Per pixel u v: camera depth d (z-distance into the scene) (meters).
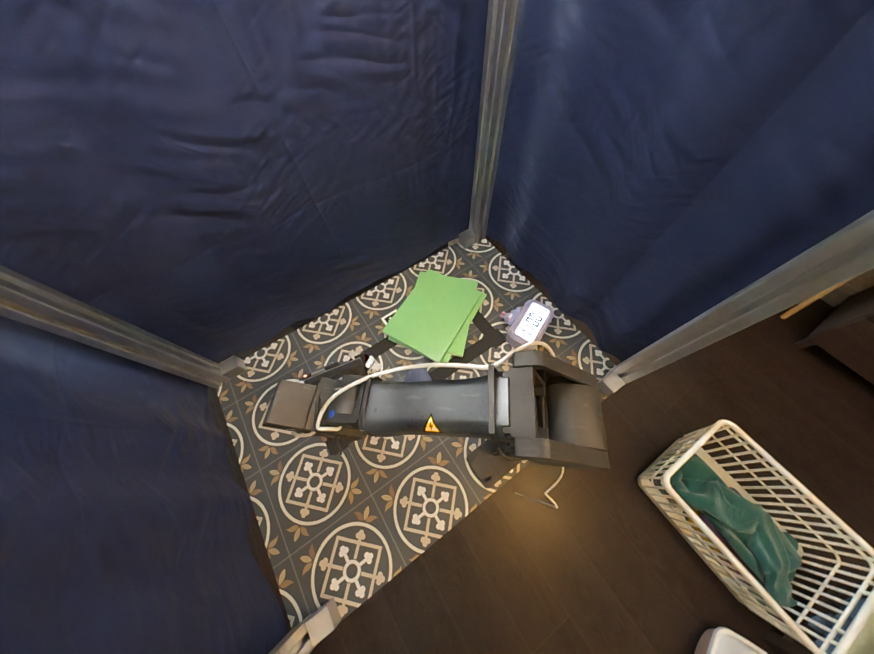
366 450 0.625
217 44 0.336
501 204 0.777
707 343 0.441
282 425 0.352
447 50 0.484
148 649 0.319
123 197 0.388
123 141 0.352
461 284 0.777
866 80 0.254
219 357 0.717
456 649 1.045
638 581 1.120
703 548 1.071
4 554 0.262
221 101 0.371
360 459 0.617
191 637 0.363
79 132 0.328
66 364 0.428
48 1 0.257
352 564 0.535
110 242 0.412
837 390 1.438
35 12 0.259
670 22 0.338
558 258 0.704
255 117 0.405
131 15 0.285
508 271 0.839
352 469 0.609
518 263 0.839
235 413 0.668
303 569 0.534
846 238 0.274
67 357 0.435
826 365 1.498
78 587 0.304
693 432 1.263
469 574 1.141
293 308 0.726
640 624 1.064
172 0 0.296
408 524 0.562
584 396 0.267
